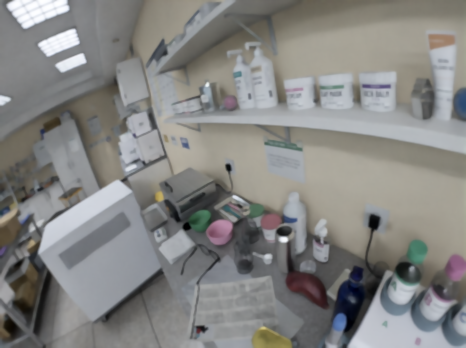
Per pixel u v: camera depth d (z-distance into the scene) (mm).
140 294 1691
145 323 1393
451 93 185
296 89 434
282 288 597
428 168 338
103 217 1361
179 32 1057
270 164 858
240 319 531
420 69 280
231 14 462
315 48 483
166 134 2109
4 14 610
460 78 207
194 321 550
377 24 317
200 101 969
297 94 439
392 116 273
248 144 940
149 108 2382
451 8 160
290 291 578
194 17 588
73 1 1005
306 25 469
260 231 875
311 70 526
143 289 1747
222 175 1307
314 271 579
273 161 834
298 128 660
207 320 547
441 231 333
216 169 1350
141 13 1494
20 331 909
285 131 705
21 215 2994
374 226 496
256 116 500
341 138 535
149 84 2029
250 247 803
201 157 1495
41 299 1596
